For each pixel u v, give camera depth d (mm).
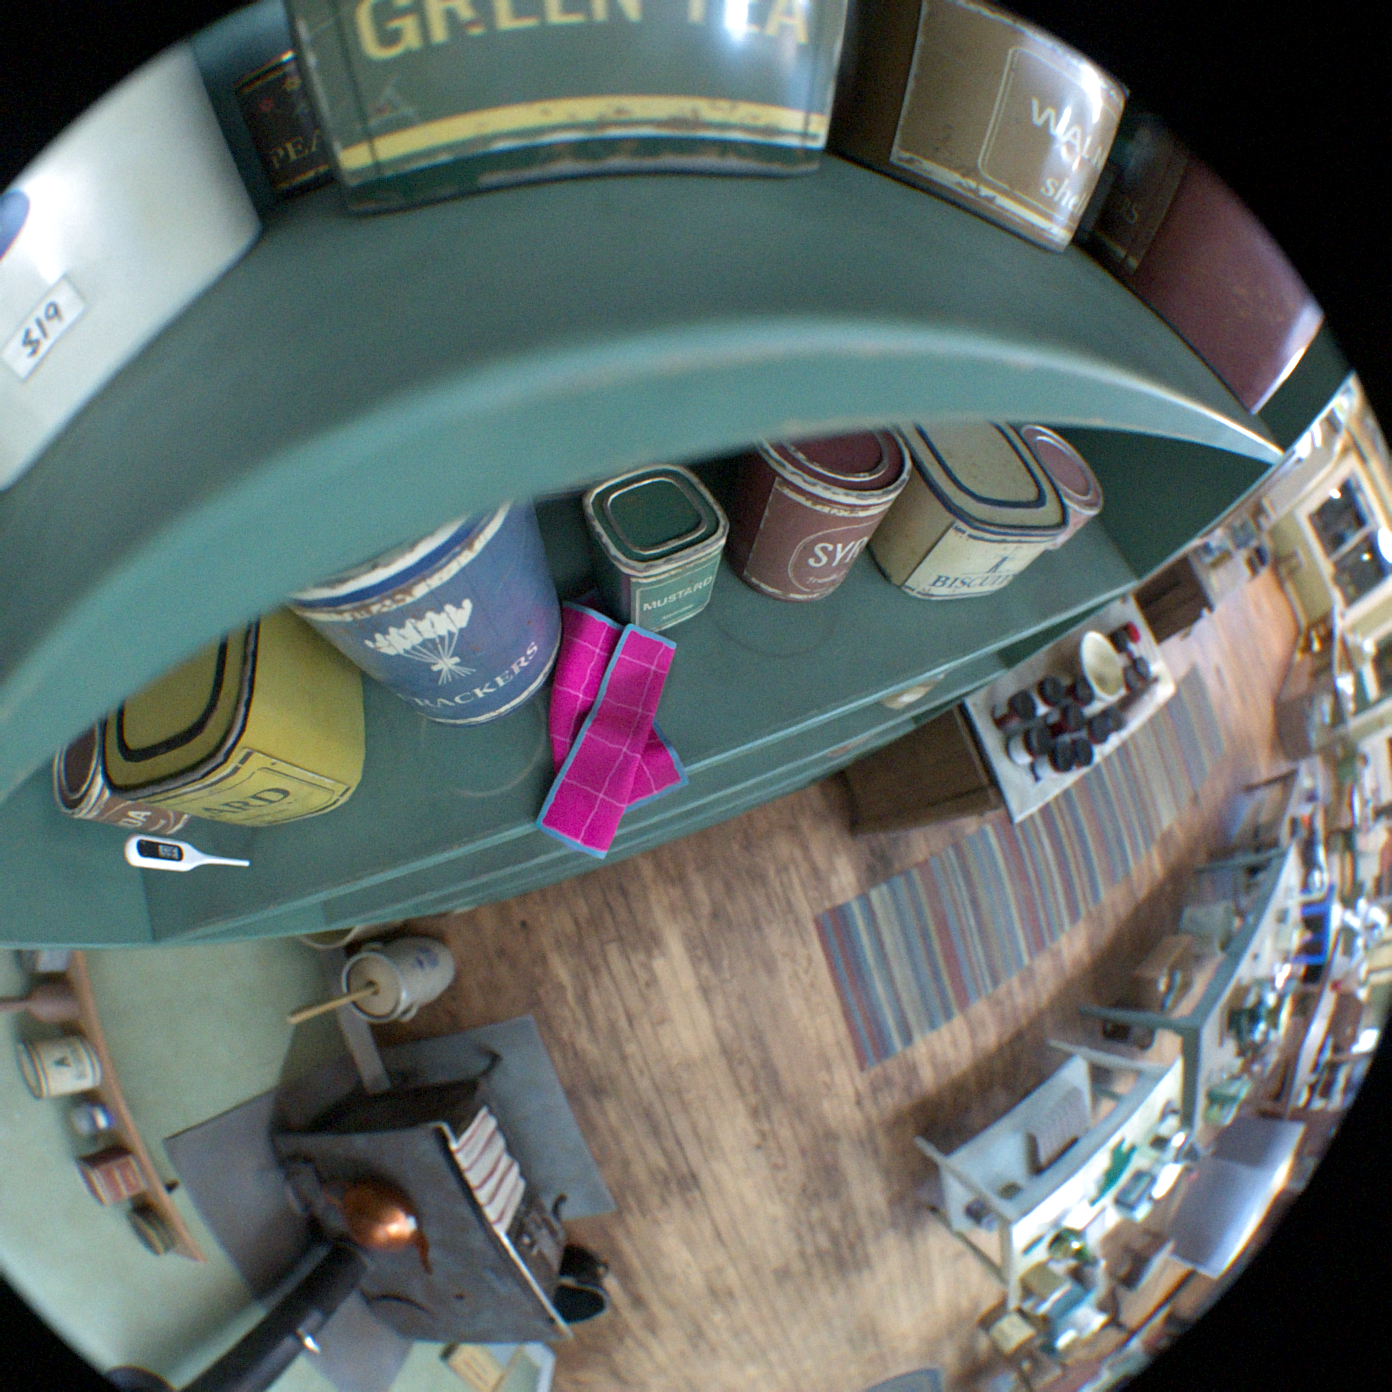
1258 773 1587
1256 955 650
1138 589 986
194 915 290
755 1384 892
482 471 53
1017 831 1638
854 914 1592
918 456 263
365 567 151
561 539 365
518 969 1581
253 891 296
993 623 340
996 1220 869
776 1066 1459
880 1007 1492
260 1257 494
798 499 246
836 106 73
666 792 315
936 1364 735
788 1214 1267
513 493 59
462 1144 837
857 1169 1307
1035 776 880
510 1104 1439
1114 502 352
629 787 306
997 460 269
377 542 57
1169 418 66
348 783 302
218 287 69
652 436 57
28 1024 327
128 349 58
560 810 302
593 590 339
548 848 597
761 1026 1504
